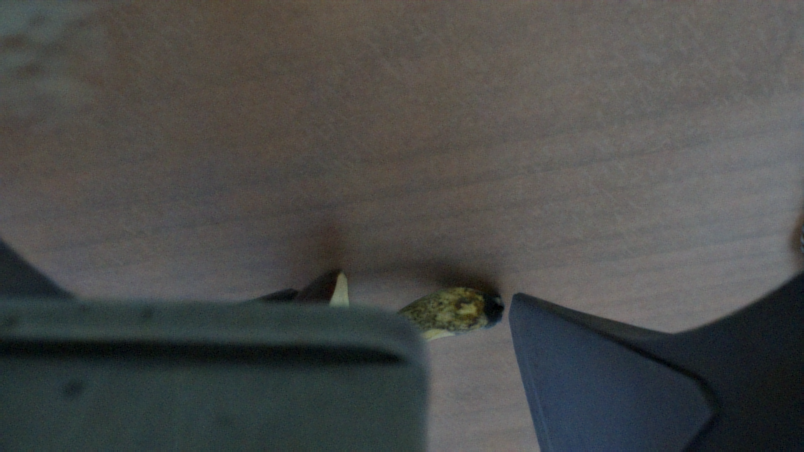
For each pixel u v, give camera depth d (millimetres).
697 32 115
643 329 91
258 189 137
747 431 54
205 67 120
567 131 128
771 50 117
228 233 145
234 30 115
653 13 113
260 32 115
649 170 133
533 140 129
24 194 139
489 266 151
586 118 126
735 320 55
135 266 152
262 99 124
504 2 112
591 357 91
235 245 147
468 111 125
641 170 133
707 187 136
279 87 122
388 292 156
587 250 147
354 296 157
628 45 116
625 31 115
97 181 136
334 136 129
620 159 132
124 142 130
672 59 118
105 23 115
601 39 116
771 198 138
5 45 117
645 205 139
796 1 111
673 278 153
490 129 127
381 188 137
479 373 176
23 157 133
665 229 143
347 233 145
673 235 144
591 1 111
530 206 140
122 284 155
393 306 160
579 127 127
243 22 114
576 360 99
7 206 141
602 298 157
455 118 126
